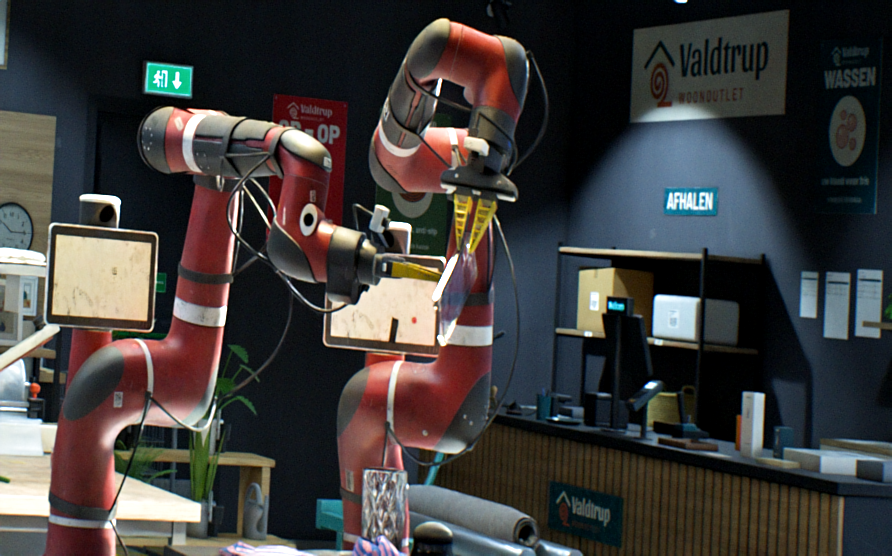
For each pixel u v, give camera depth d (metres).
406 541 4.433
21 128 13.629
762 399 9.219
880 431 11.819
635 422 14.112
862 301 12.030
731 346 13.000
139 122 14.155
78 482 4.271
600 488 9.870
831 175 12.356
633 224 14.289
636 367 10.121
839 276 12.234
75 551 4.268
